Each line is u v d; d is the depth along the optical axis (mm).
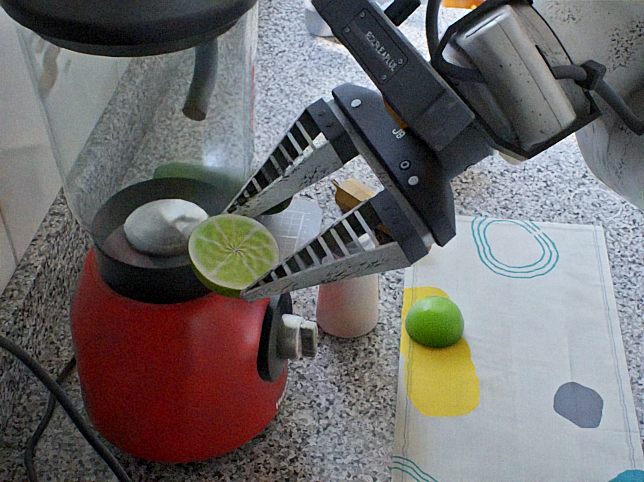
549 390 746
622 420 725
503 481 677
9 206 710
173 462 666
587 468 688
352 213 488
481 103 478
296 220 897
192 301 600
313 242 491
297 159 981
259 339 634
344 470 681
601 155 536
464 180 963
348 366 759
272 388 679
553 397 740
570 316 812
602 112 512
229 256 507
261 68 1124
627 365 772
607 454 699
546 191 953
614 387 751
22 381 720
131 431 650
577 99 476
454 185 956
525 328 798
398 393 738
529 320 806
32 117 739
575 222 916
